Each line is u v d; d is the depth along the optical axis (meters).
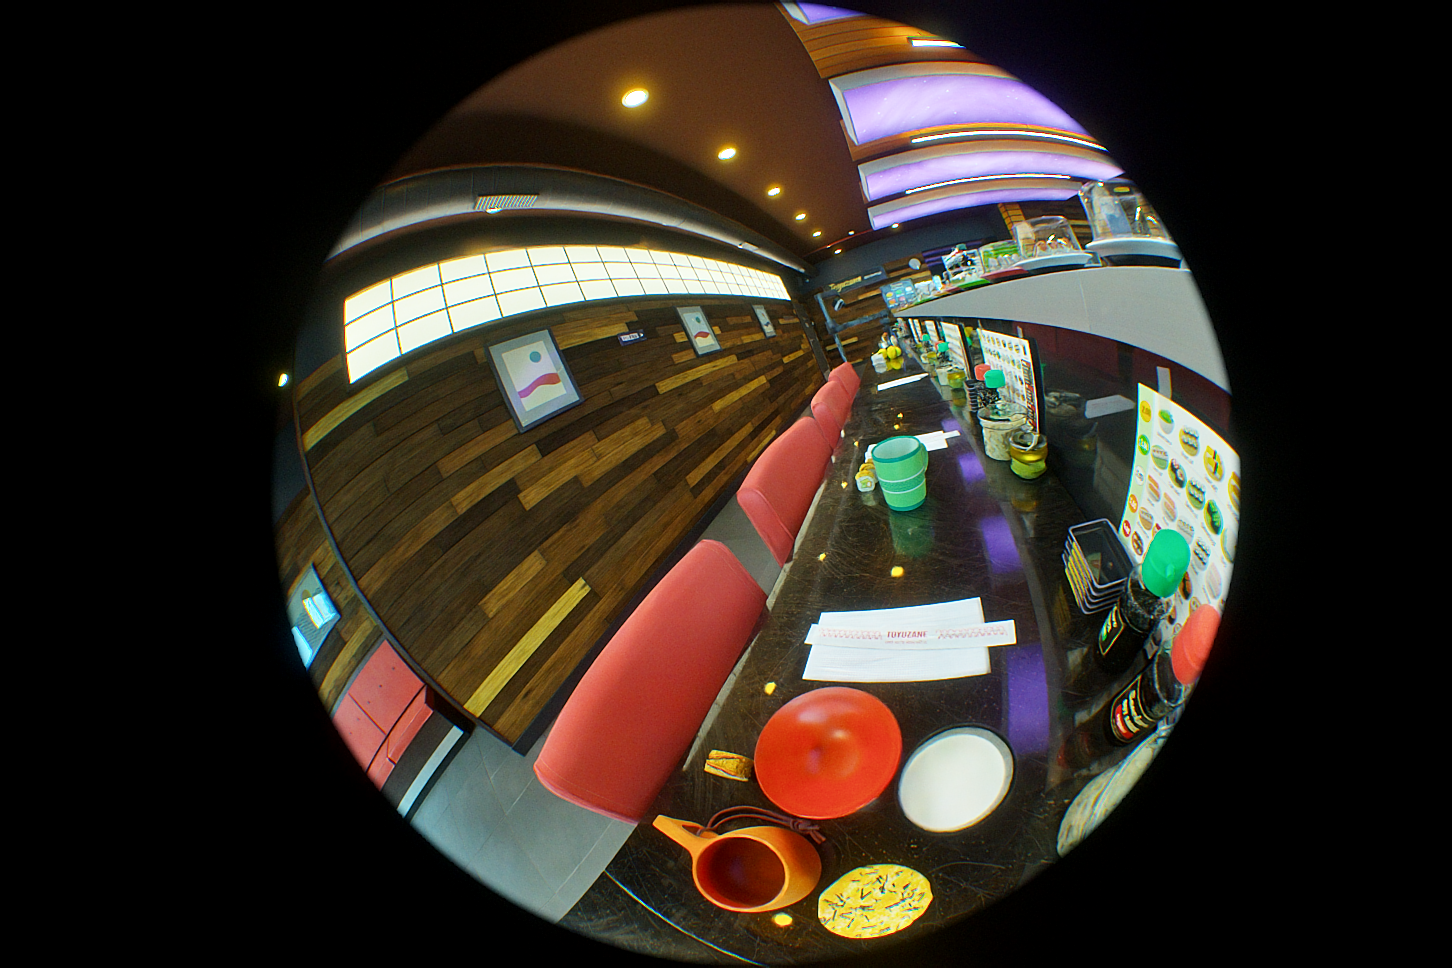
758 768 0.166
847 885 0.061
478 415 1.091
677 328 2.574
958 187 2.120
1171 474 0.063
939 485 0.488
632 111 0.622
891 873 0.059
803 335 5.889
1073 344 0.196
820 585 0.420
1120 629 0.085
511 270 1.138
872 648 0.288
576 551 1.515
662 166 1.319
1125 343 0.097
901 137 1.252
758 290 4.247
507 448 1.238
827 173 2.033
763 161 1.635
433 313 0.742
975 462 0.487
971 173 1.520
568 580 1.426
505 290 1.130
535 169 0.643
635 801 0.185
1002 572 0.274
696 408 2.642
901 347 2.305
